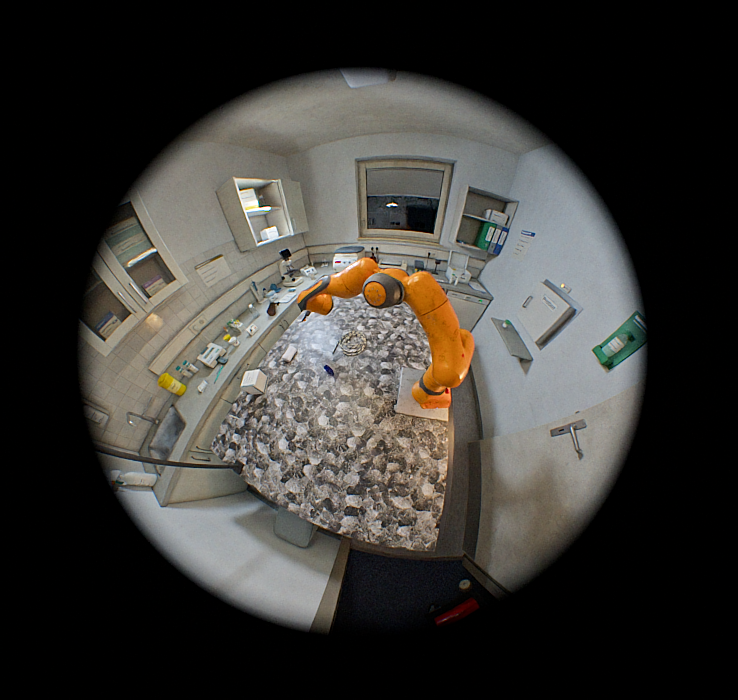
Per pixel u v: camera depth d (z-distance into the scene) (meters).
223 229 0.726
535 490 0.305
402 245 1.604
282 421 0.617
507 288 1.012
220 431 0.549
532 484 0.340
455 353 0.337
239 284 1.048
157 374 0.491
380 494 0.415
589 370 0.271
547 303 0.530
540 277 0.606
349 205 1.325
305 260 1.994
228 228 0.763
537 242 0.557
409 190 1.100
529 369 0.723
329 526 0.332
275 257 1.418
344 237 1.692
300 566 0.301
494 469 0.657
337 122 0.422
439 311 0.326
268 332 1.036
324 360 0.858
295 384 0.754
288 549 0.395
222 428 0.562
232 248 0.880
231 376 0.732
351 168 0.952
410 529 0.313
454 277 1.412
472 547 0.410
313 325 1.088
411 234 1.524
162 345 0.521
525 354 0.728
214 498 0.486
